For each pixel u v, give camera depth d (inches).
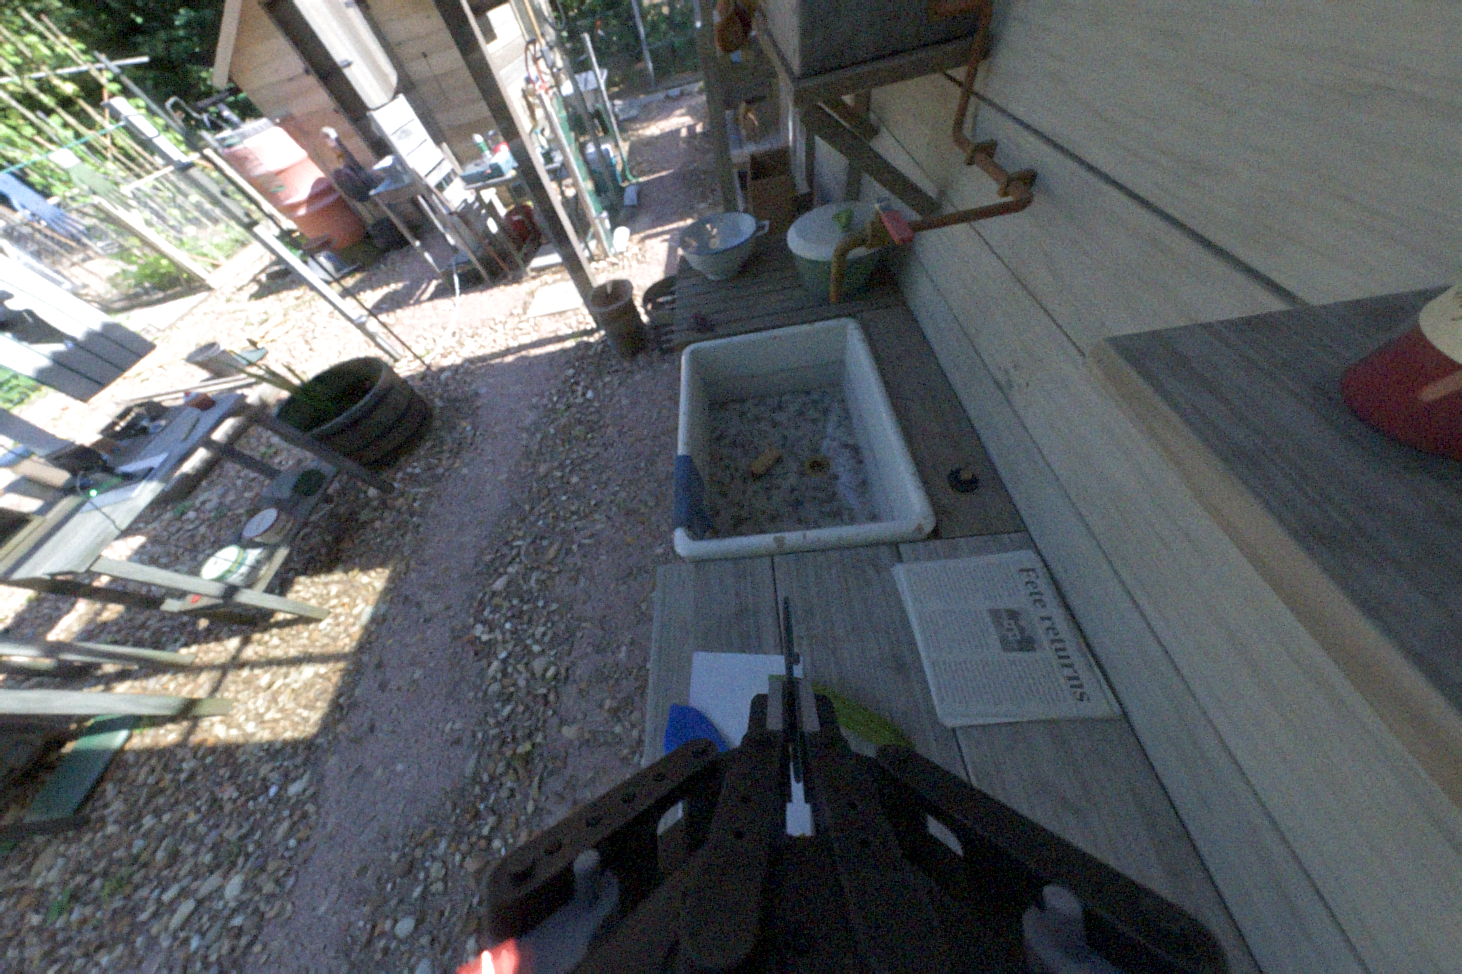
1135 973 2.29
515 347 111.04
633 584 62.97
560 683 56.78
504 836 48.00
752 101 154.37
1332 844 11.61
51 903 52.09
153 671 71.44
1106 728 18.11
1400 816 10.20
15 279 58.27
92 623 81.18
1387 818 10.43
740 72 39.30
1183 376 8.37
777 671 21.93
